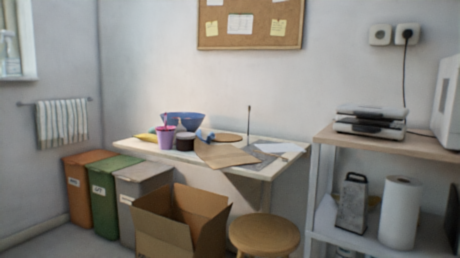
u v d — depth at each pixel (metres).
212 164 1.080
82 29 2.012
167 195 1.715
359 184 1.054
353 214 1.072
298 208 1.555
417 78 1.220
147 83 1.956
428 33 1.182
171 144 1.267
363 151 1.361
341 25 1.333
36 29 1.755
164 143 1.247
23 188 1.789
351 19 1.310
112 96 2.141
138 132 2.061
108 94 2.159
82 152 2.116
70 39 1.945
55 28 1.852
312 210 1.063
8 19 1.766
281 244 1.110
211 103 1.731
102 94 2.191
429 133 1.152
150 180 1.695
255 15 1.513
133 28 1.950
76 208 1.981
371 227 1.122
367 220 1.175
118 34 2.025
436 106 1.093
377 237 1.054
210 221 1.341
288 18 1.433
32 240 1.829
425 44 1.192
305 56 1.430
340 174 1.425
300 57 1.442
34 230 1.861
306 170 1.505
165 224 1.340
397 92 1.262
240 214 1.738
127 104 2.076
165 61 1.857
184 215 1.708
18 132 1.730
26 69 1.829
